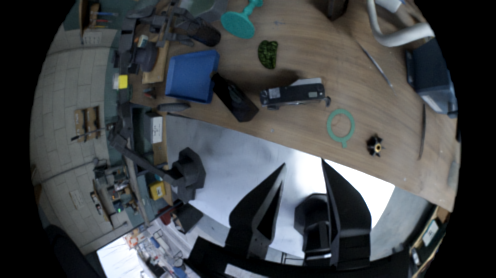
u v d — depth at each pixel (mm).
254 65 319
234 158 479
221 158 508
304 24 229
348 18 165
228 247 72
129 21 143
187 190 595
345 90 230
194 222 1866
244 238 73
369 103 204
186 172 524
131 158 303
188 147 588
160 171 425
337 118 253
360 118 224
